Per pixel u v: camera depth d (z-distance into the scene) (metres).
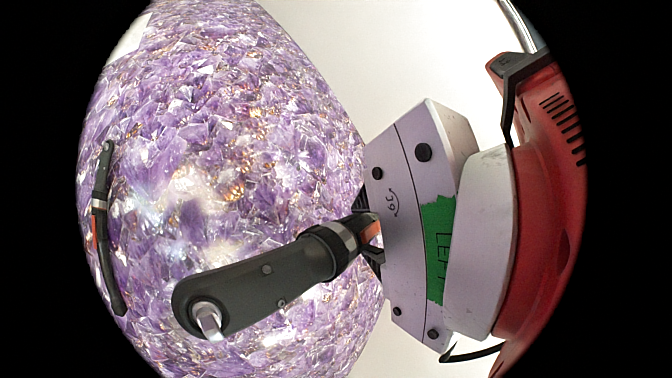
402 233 0.053
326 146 0.410
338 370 0.218
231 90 0.222
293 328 0.206
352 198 0.448
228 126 0.216
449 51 0.227
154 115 0.100
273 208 0.259
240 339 0.126
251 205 0.229
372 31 0.298
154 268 0.076
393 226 0.058
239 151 0.228
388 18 0.242
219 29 0.173
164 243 0.103
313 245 0.073
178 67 0.118
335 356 0.238
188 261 0.126
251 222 0.222
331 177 0.397
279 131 0.302
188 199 0.150
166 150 0.126
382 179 0.062
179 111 0.140
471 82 0.248
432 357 0.162
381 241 0.537
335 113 0.486
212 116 0.192
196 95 0.164
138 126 0.075
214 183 0.187
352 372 0.235
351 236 0.089
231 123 0.221
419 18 0.196
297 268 0.063
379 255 0.100
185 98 0.147
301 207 0.306
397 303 0.056
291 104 0.342
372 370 0.218
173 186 0.133
